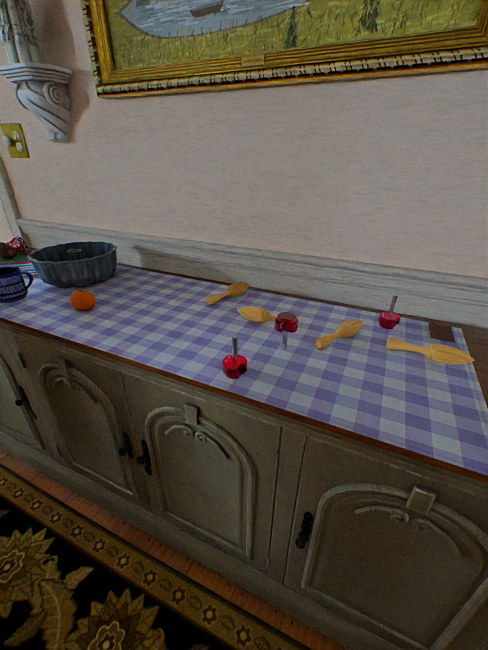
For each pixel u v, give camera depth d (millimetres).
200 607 884
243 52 742
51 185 1217
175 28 781
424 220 746
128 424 828
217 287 992
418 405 525
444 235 742
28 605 885
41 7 920
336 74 664
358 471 553
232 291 900
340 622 799
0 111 1163
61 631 837
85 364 789
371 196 771
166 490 894
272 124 795
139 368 688
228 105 820
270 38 708
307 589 793
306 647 815
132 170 1031
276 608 891
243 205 921
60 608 879
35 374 935
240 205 925
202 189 954
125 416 817
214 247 991
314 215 848
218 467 734
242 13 709
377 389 561
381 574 650
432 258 773
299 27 677
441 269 776
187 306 864
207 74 777
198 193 966
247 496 736
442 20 585
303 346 686
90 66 935
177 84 806
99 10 828
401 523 554
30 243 1433
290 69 685
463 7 567
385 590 668
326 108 732
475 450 445
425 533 549
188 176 955
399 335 734
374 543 617
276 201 875
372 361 638
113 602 892
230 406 617
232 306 867
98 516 1113
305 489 636
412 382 579
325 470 588
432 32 588
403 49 614
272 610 887
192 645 815
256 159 849
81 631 837
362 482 561
